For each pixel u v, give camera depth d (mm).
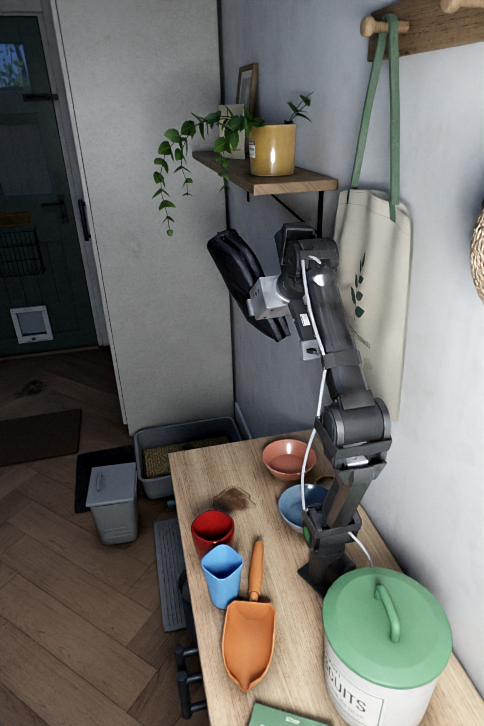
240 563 864
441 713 720
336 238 960
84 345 3574
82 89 1836
